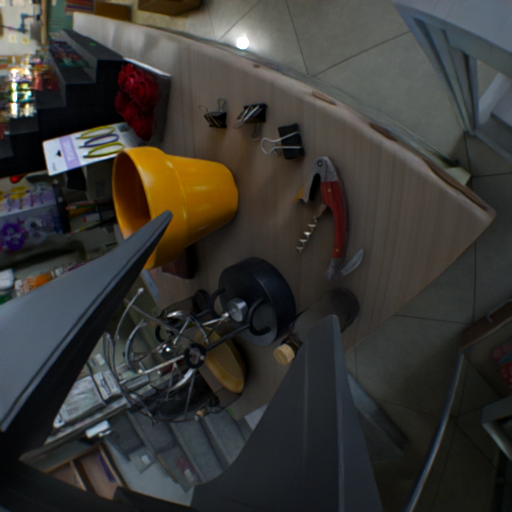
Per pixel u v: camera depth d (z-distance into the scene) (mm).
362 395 1338
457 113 454
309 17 945
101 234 1833
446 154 776
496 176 670
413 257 188
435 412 1043
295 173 251
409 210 181
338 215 217
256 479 77
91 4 1882
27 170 457
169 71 360
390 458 1155
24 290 1129
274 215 290
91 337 62
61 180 1807
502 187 664
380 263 212
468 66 212
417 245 183
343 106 202
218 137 320
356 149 198
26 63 670
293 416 82
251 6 1130
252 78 250
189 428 1501
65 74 440
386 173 186
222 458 1540
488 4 90
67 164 400
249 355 424
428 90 742
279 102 237
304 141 232
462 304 868
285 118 238
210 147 338
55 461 1385
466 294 848
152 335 1262
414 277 192
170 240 246
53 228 1406
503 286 733
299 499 58
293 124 228
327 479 56
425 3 114
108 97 479
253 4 1117
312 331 102
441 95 716
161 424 1470
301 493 59
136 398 1002
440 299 936
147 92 357
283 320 294
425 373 1054
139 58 425
